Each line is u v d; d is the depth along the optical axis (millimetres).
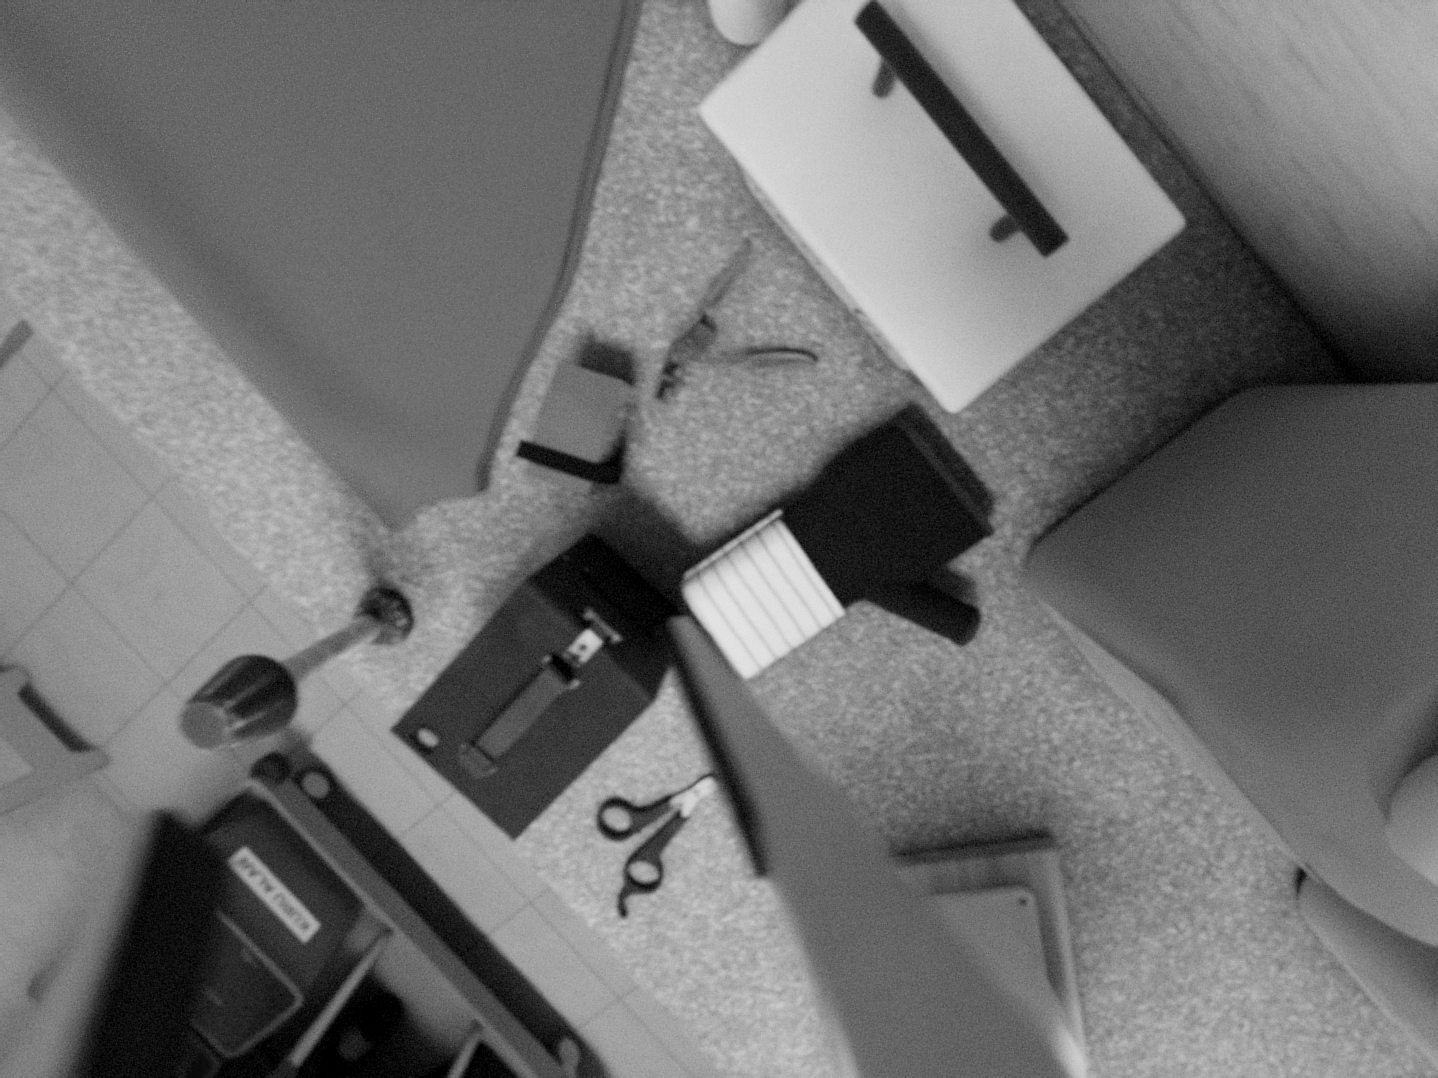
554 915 1585
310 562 508
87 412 1497
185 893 89
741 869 512
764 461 460
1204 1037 495
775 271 439
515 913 1595
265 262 463
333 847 1434
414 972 1476
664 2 419
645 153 435
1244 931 479
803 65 330
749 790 79
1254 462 339
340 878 1445
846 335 441
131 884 84
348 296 461
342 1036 1473
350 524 499
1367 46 278
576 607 378
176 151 456
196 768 1622
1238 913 477
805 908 68
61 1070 68
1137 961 491
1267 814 271
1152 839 475
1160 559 329
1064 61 402
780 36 329
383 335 463
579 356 461
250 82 444
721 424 459
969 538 421
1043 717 469
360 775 1577
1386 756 219
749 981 528
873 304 345
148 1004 78
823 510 420
